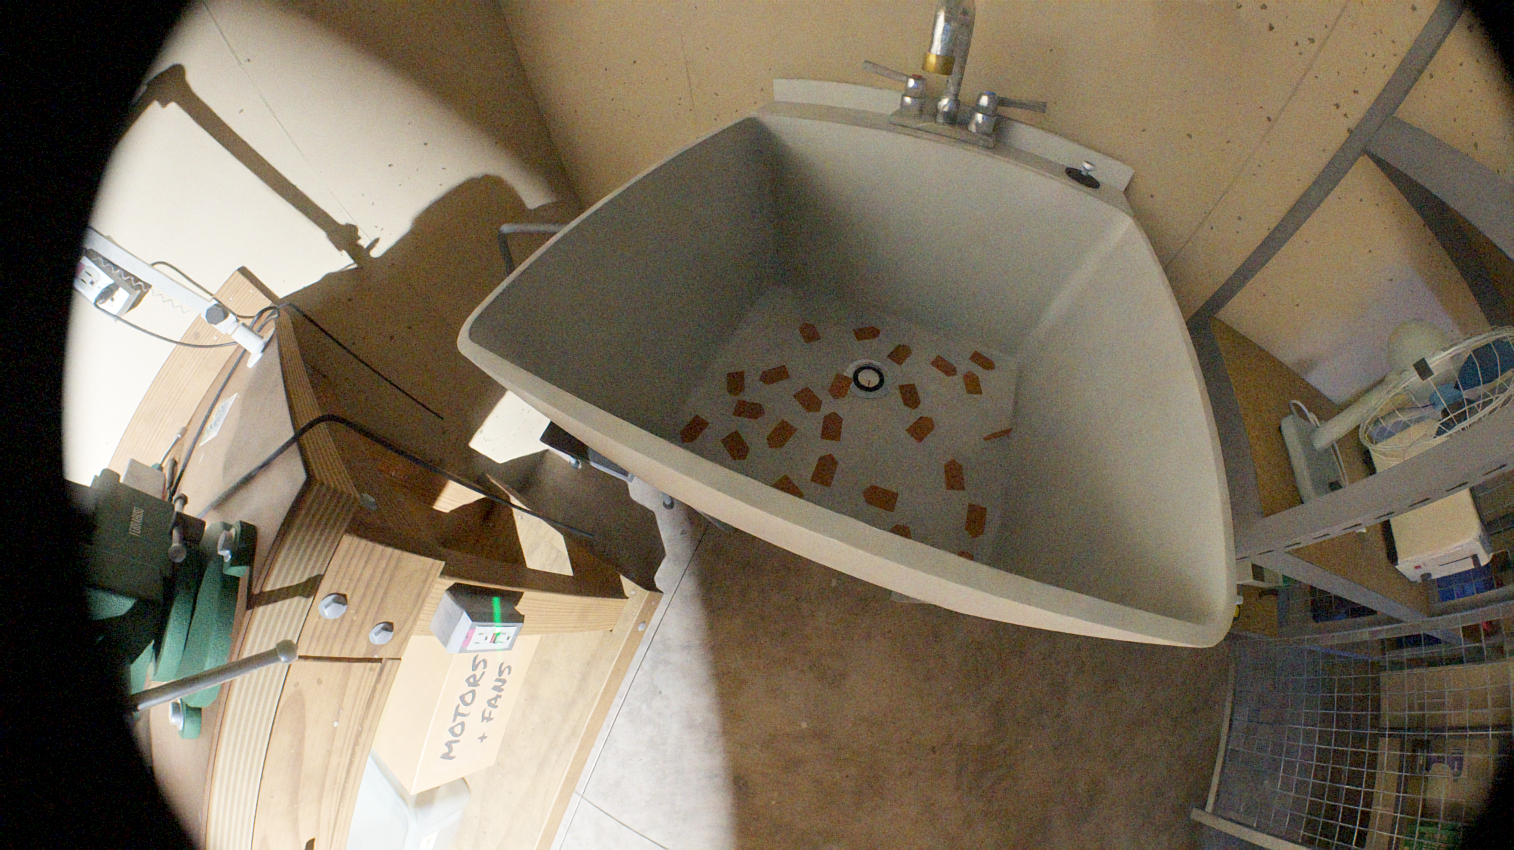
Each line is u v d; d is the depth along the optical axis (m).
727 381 0.565
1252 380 0.370
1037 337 0.547
